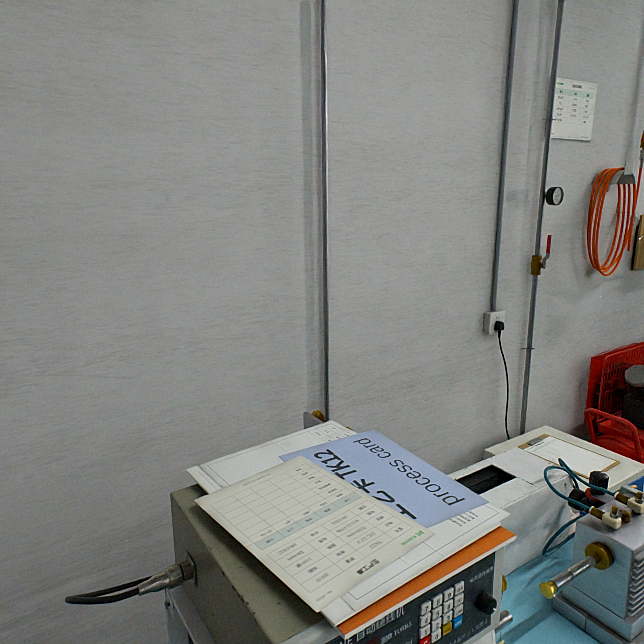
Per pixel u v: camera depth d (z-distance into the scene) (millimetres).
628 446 2288
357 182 1622
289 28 1407
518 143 1993
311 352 1648
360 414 1813
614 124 2308
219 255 1419
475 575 518
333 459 656
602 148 2294
